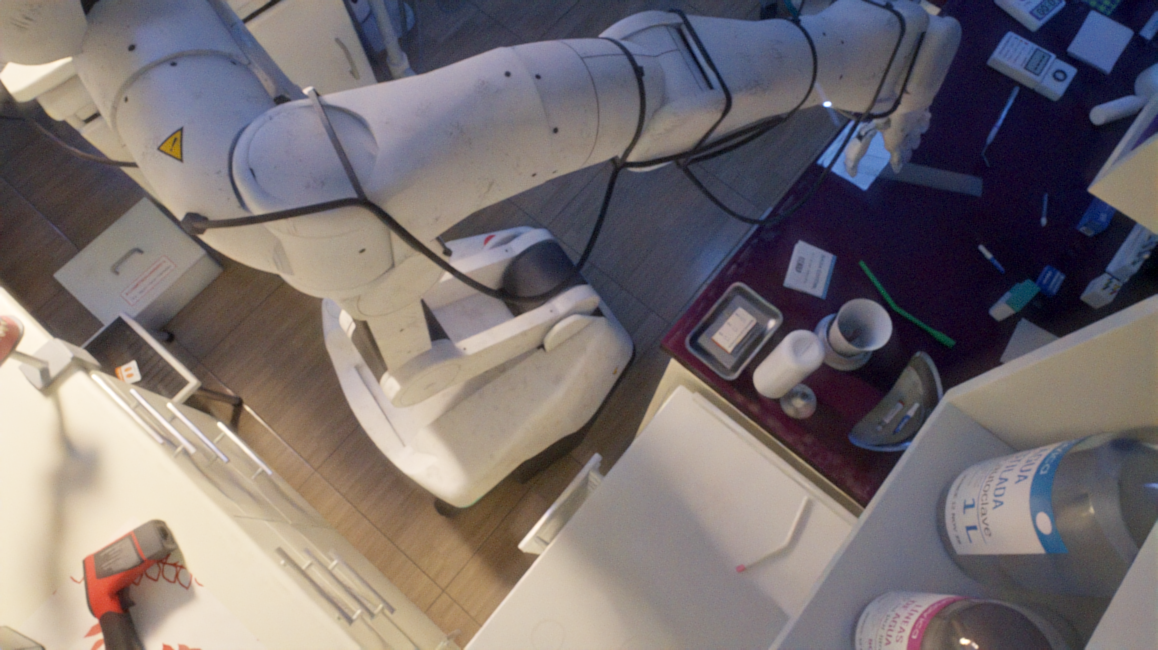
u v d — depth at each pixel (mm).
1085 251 1024
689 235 2019
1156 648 172
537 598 919
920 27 664
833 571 490
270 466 1807
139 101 431
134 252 1859
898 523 500
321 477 1799
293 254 439
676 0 2278
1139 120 611
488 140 440
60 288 1953
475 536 1757
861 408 950
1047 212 1044
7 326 889
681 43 533
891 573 490
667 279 1976
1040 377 434
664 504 957
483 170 447
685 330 982
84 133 1234
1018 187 1056
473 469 1435
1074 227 1036
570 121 461
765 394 919
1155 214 577
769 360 856
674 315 1943
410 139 426
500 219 2030
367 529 1760
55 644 887
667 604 918
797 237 1028
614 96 478
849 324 973
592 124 472
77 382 993
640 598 920
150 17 443
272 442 1826
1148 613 182
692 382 1018
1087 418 434
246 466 1570
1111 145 1080
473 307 1503
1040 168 1067
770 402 951
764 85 562
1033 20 1129
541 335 1481
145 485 949
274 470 1803
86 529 931
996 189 1055
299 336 1915
